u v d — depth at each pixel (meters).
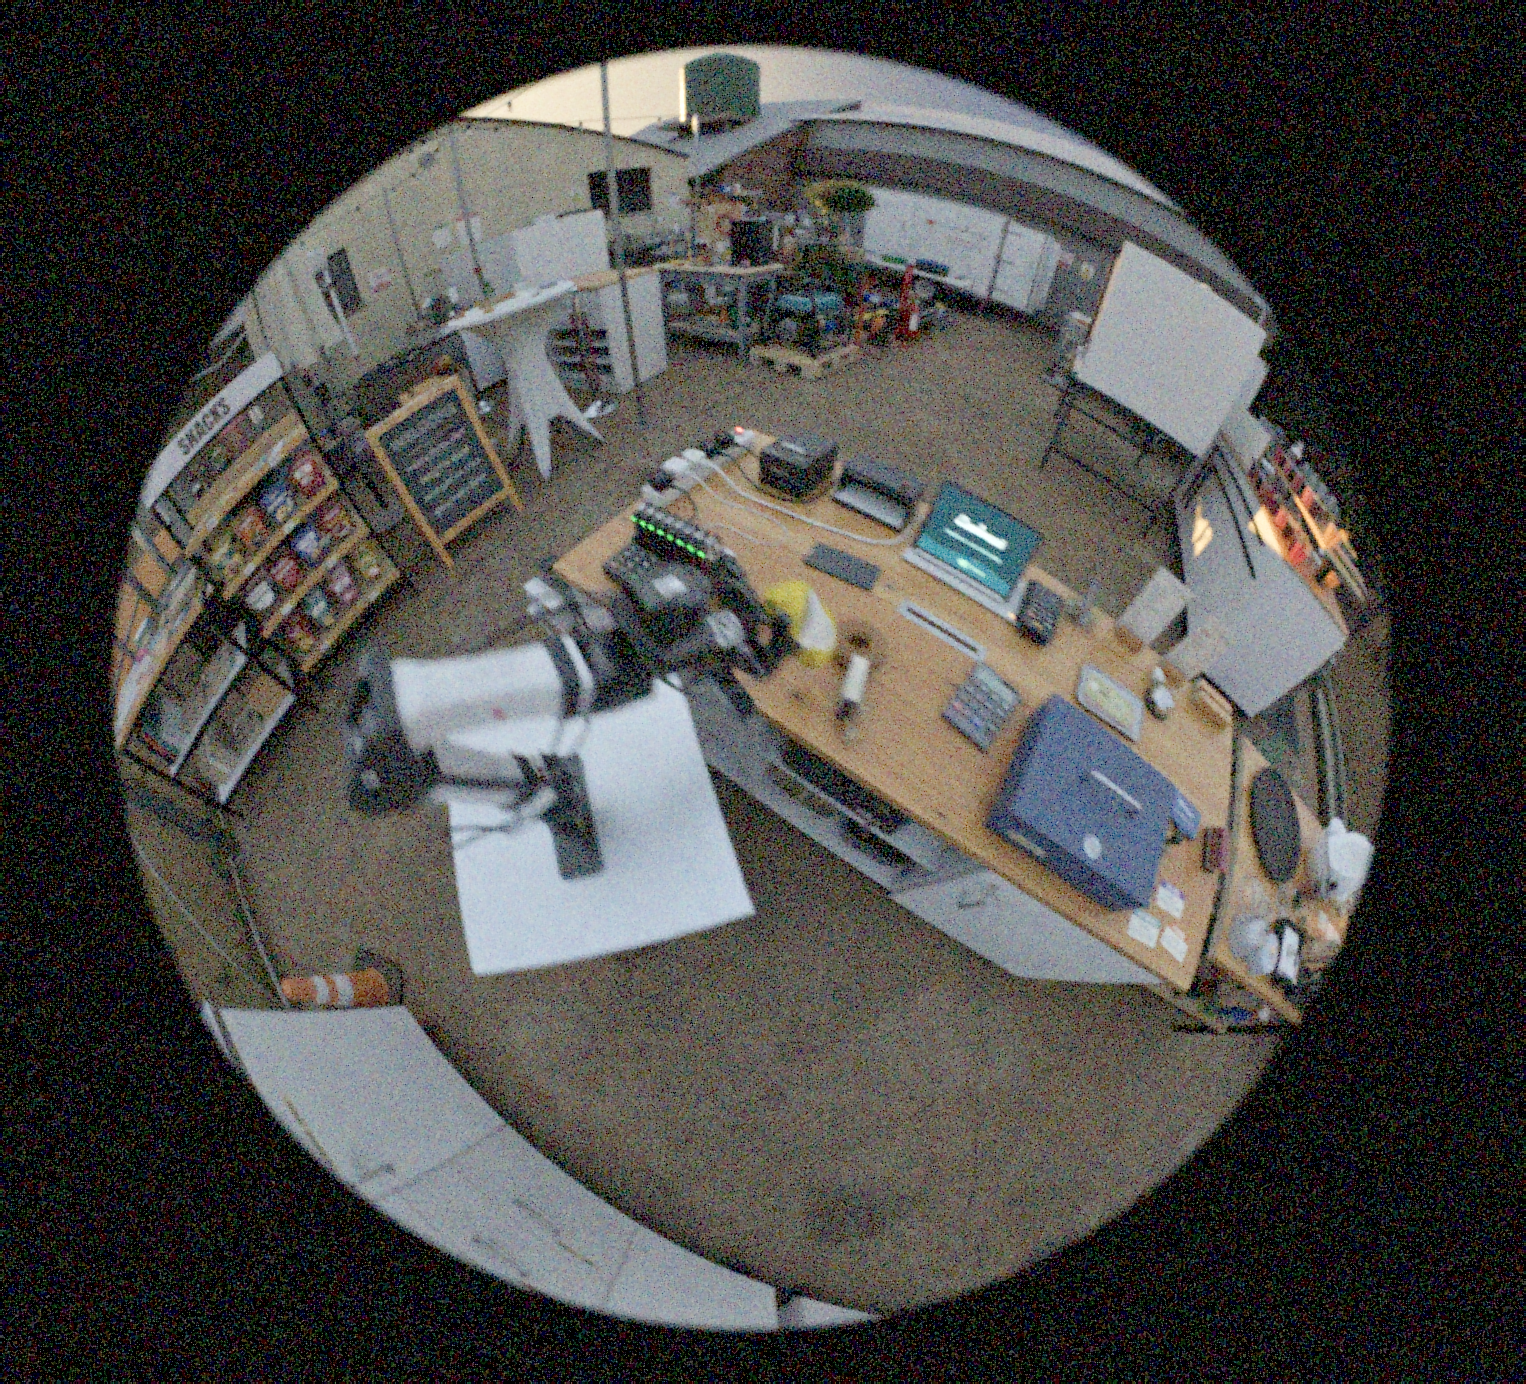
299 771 1.399
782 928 1.241
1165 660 0.796
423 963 1.096
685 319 3.274
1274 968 0.386
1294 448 0.971
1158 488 2.710
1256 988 0.402
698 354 3.330
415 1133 0.483
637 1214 0.708
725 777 1.481
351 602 1.584
